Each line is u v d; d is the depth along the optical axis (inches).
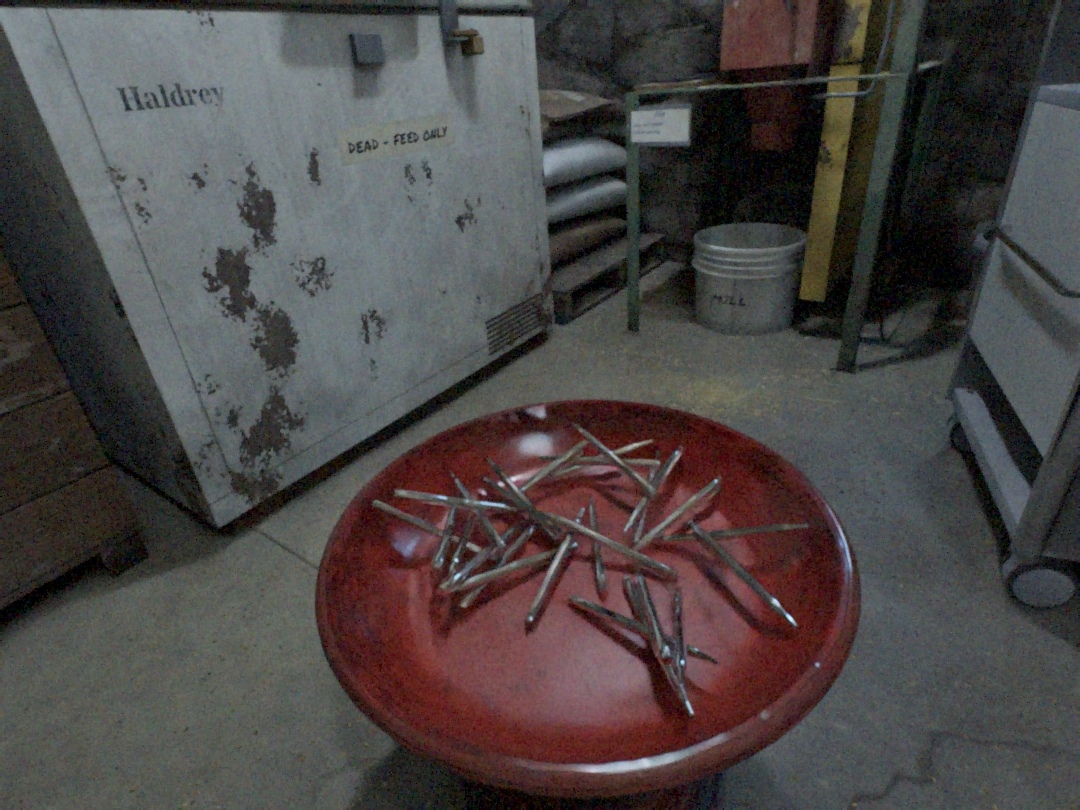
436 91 46.73
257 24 34.93
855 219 64.01
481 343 58.05
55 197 31.49
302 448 43.99
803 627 16.95
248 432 40.21
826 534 18.79
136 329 33.33
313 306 42.11
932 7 62.70
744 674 16.79
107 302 33.73
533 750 14.89
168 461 40.19
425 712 15.59
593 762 13.89
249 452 40.60
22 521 34.46
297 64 37.37
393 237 46.49
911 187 68.51
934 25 63.08
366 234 44.38
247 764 27.60
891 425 47.47
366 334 46.45
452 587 19.42
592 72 87.31
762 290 62.04
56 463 35.18
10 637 35.70
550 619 19.45
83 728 29.95
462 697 17.10
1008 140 63.02
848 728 26.70
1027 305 32.13
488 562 21.99
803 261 61.87
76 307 37.62
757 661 17.03
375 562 21.07
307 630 34.24
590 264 78.84
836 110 52.31
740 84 52.04
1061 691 27.36
